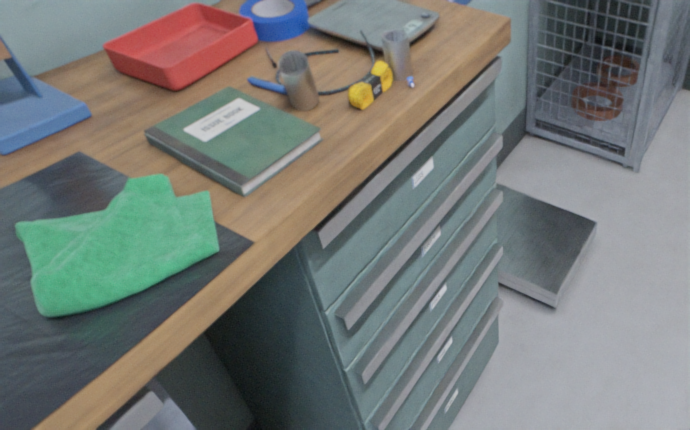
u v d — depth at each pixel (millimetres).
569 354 1700
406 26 866
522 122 2433
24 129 651
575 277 1918
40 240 519
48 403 436
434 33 899
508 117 2272
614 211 2159
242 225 580
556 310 1817
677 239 2058
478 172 1037
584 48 2863
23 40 748
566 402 1588
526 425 1538
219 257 546
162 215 568
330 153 670
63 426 443
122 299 508
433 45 870
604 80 2611
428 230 924
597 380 1639
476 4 1754
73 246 516
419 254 967
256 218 588
